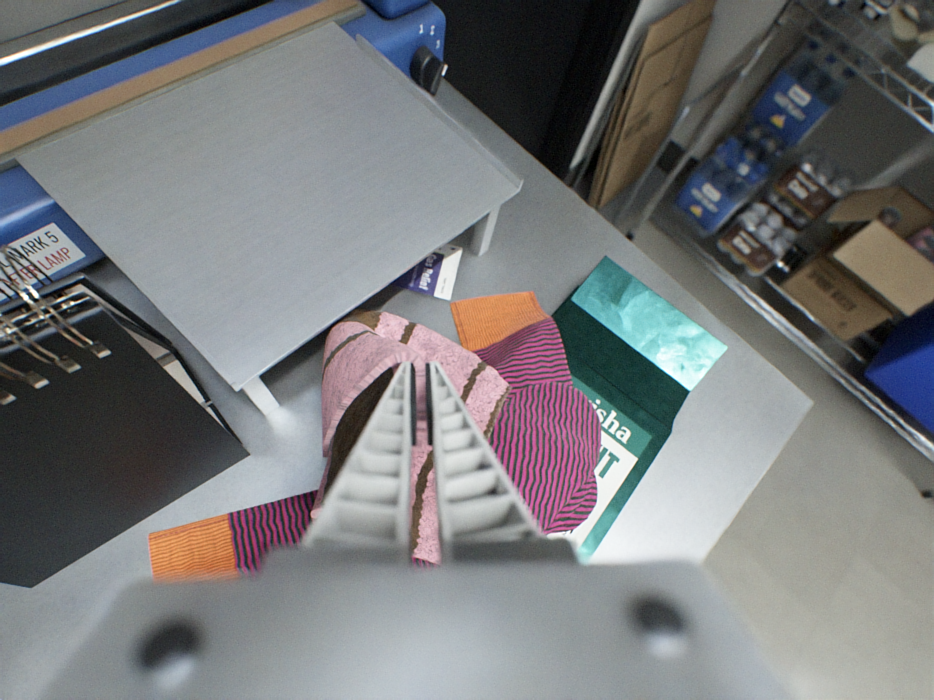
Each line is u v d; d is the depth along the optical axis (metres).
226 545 0.242
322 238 0.242
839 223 1.445
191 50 0.275
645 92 1.290
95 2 0.285
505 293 0.326
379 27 0.308
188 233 0.230
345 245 0.243
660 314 0.304
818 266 1.304
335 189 0.253
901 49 1.117
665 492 0.297
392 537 0.090
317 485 0.262
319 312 0.228
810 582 1.288
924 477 1.470
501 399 0.239
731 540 1.288
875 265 1.168
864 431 1.488
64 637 0.220
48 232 0.239
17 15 0.265
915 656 1.270
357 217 0.250
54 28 0.271
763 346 1.531
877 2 0.919
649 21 1.164
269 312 0.224
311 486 0.261
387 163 0.265
